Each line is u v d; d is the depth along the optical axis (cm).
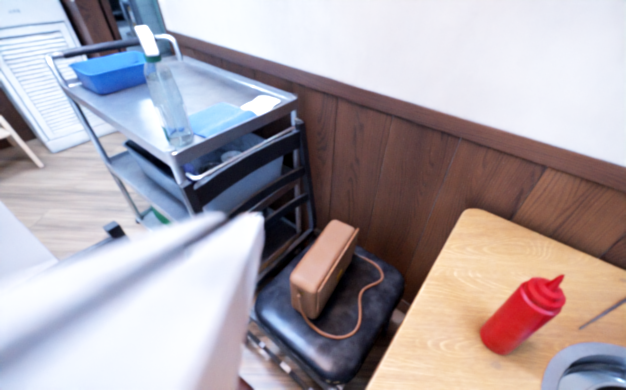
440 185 84.5
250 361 112.5
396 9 67.3
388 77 77.0
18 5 170.8
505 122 65.4
